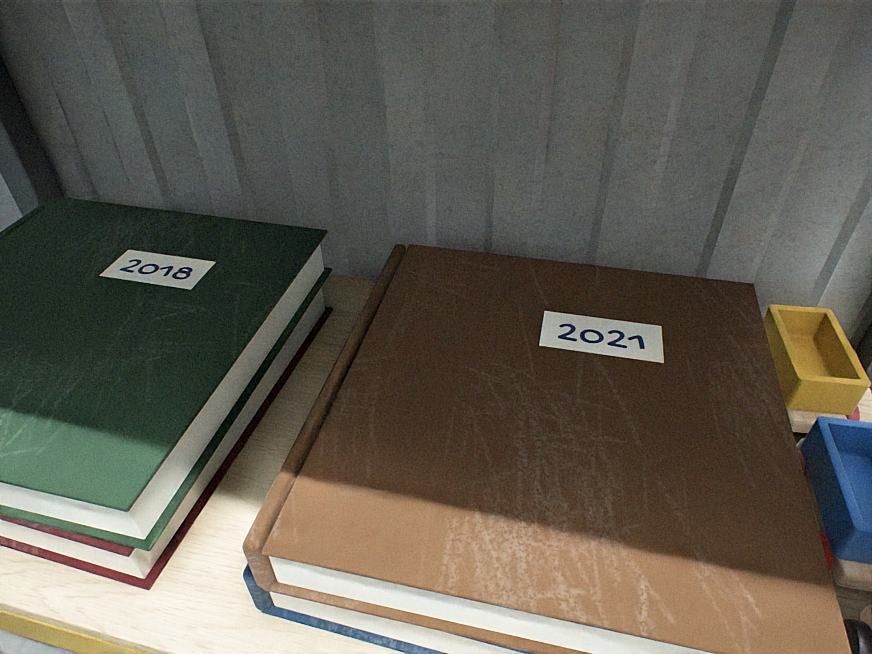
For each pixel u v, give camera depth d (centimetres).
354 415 39.2
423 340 44.5
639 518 33.3
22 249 54.5
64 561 41.3
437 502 34.2
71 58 60.2
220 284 50.1
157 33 56.2
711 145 50.1
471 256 52.6
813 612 29.3
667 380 41.1
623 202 54.5
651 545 32.1
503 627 32.4
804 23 42.8
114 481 35.6
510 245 60.3
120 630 38.1
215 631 37.9
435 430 38.2
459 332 45.1
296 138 58.8
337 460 36.5
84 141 66.2
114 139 64.3
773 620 29.1
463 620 32.9
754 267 55.5
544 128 52.5
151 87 59.9
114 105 61.6
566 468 35.9
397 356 43.3
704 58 46.3
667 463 36.0
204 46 55.2
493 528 33.0
